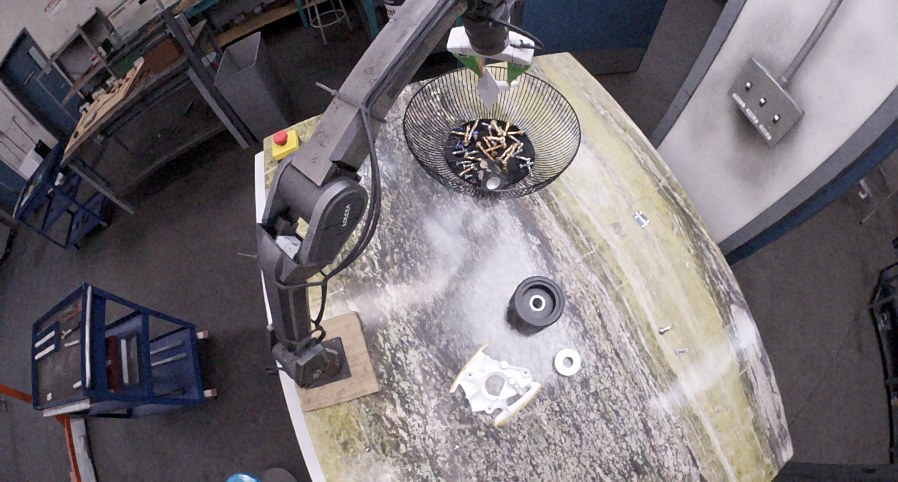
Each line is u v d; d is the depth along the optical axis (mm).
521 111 769
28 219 2047
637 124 1936
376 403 534
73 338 606
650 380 526
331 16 2698
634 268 619
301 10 2417
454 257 642
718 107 568
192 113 1823
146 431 1168
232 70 1608
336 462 487
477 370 546
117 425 1148
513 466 482
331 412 526
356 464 487
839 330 1226
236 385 1333
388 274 631
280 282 288
